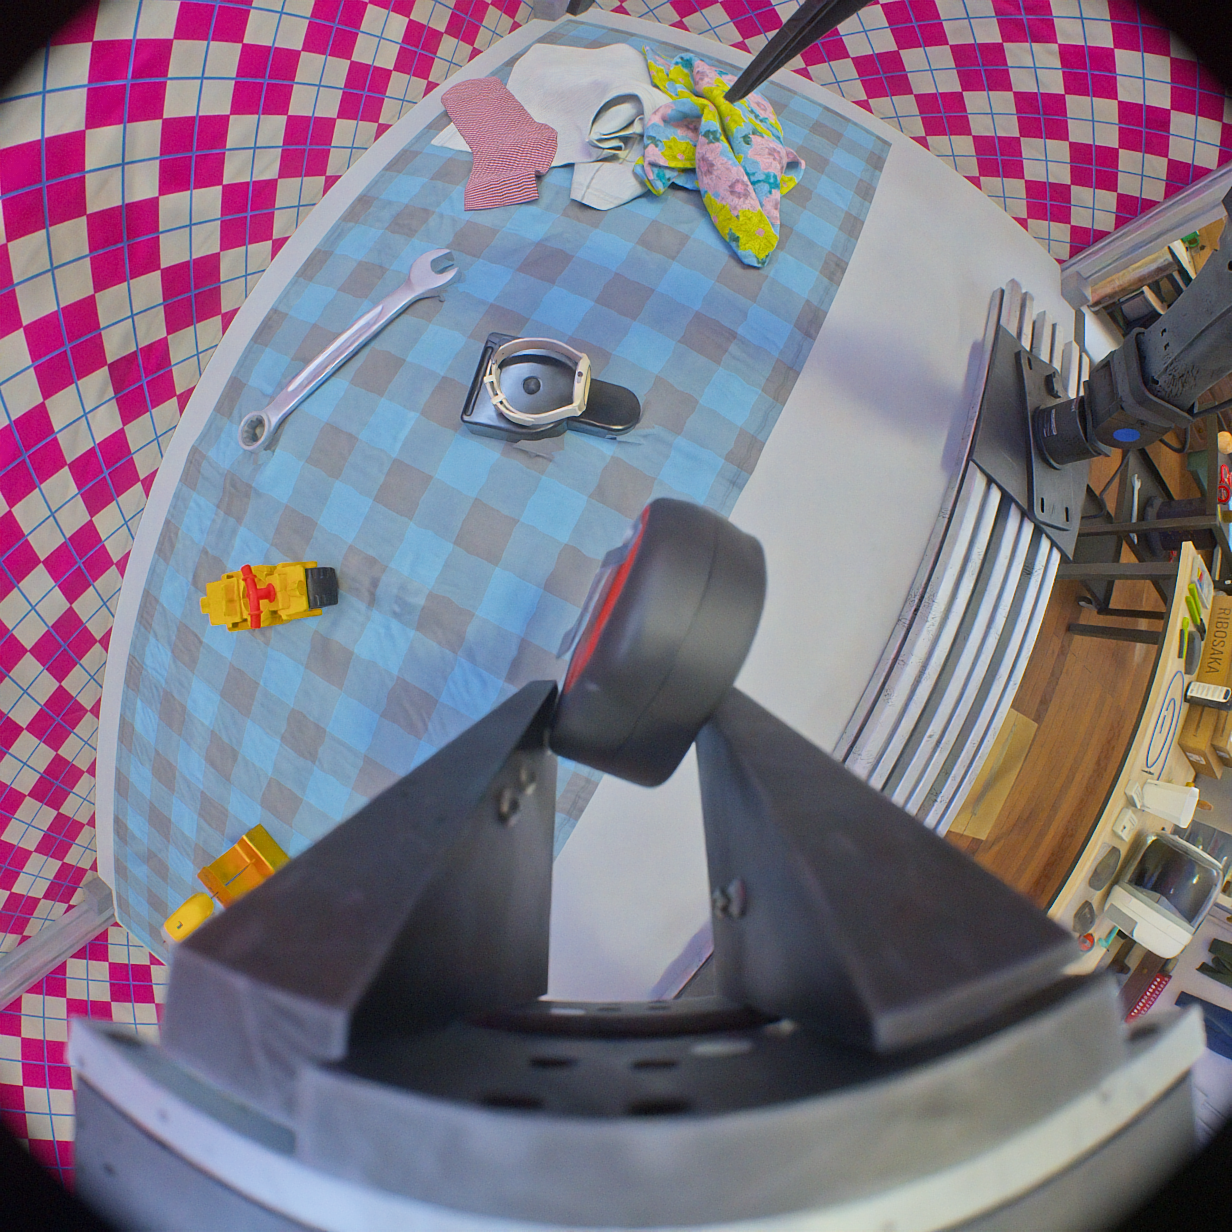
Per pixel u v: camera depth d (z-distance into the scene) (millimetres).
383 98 281
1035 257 375
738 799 61
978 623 343
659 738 86
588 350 349
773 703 376
